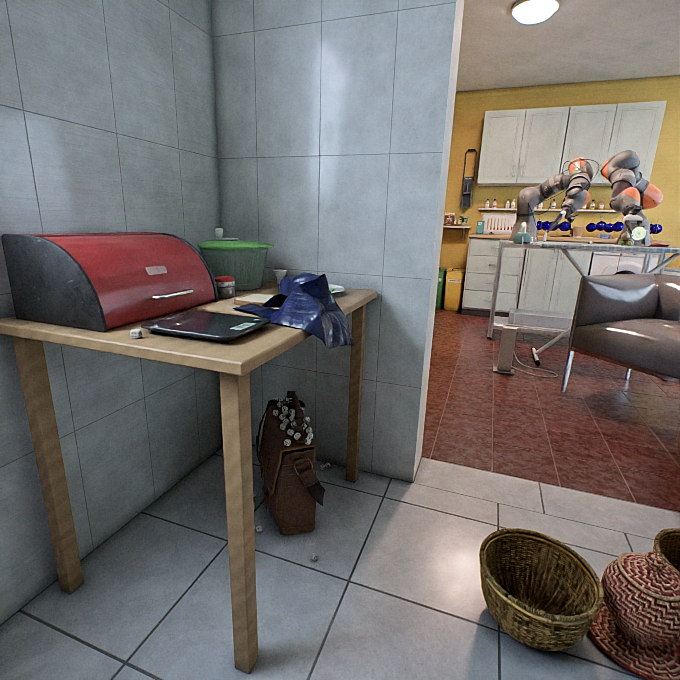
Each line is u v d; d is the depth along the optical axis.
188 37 1.355
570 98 4.322
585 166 3.070
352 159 1.395
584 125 4.078
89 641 0.978
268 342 0.796
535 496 1.557
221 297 1.214
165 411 1.465
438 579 1.178
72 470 1.146
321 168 1.440
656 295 2.484
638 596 0.943
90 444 1.190
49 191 0.997
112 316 0.850
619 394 2.552
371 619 1.054
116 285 0.870
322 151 1.424
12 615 1.040
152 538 1.298
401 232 1.398
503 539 1.150
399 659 0.959
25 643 0.970
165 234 1.168
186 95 1.378
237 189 1.572
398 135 1.326
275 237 1.566
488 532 1.366
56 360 1.064
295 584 1.148
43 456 0.987
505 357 2.853
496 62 3.808
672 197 4.227
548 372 2.906
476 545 1.309
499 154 4.394
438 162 1.305
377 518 1.415
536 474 1.696
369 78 1.315
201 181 1.497
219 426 1.792
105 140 1.119
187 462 1.615
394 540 1.319
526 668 0.947
